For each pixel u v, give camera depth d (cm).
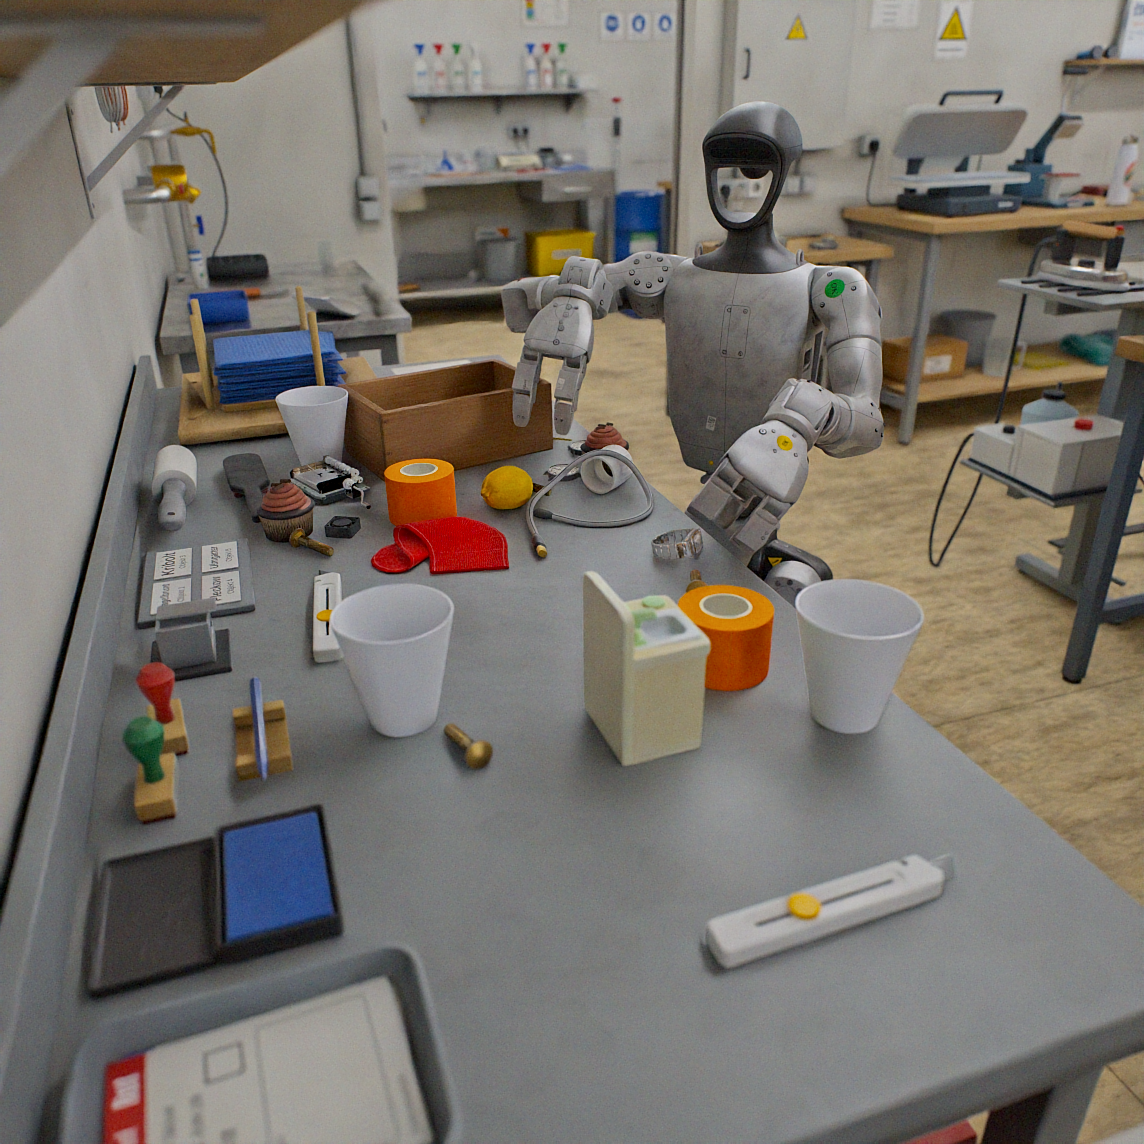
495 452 132.5
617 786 70.5
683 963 56.1
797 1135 46.8
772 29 353.8
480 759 72.0
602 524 112.0
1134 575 289.4
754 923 57.1
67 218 121.5
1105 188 417.3
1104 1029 52.0
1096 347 432.3
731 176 384.9
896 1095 48.5
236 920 57.9
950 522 326.9
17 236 90.6
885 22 378.5
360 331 220.9
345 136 333.8
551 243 625.2
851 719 74.7
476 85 599.6
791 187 390.0
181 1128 46.8
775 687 81.8
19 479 76.2
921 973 55.2
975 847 64.2
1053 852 63.6
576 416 441.7
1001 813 67.1
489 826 66.9
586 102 641.0
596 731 76.6
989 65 400.8
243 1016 52.5
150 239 248.8
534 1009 53.5
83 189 140.5
